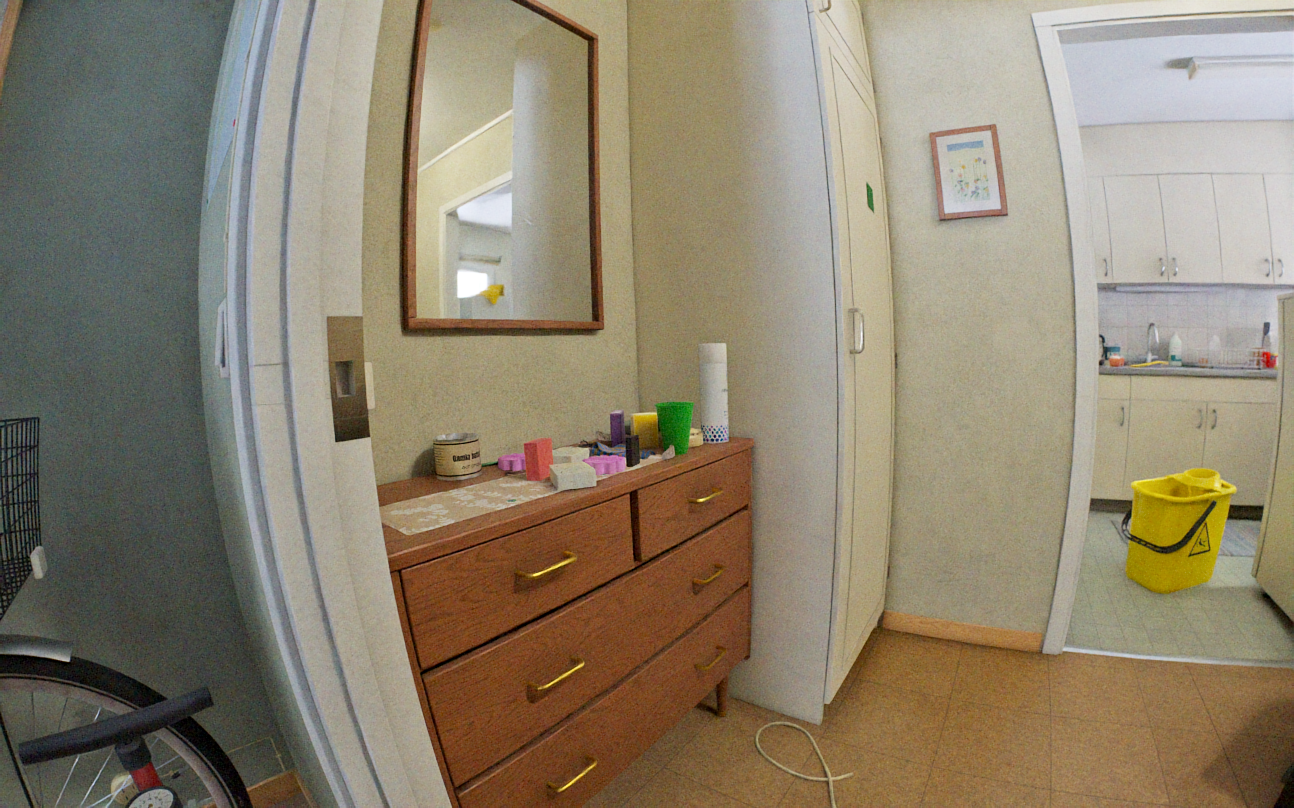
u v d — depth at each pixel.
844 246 1.099
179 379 0.741
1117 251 2.418
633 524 0.882
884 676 1.374
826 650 1.171
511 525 0.646
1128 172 2.301
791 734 1.171
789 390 1.177
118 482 0.638
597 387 1.315
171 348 0.725
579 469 0.807
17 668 0.302
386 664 0.425
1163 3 0.859
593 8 1.221
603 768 0.797
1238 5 0.716
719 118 1.201
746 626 1.237
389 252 0.843
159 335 0.703
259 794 0.771
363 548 0.415
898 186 1.498
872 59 1.471
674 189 1.307
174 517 0.728
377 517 0.428
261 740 0.813
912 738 1.083
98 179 0.564
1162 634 1.215
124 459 0.650
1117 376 2.320
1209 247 2.040
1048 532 1.316
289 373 0.360
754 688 1.309
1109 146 2.344
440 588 0.561
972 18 1.243
